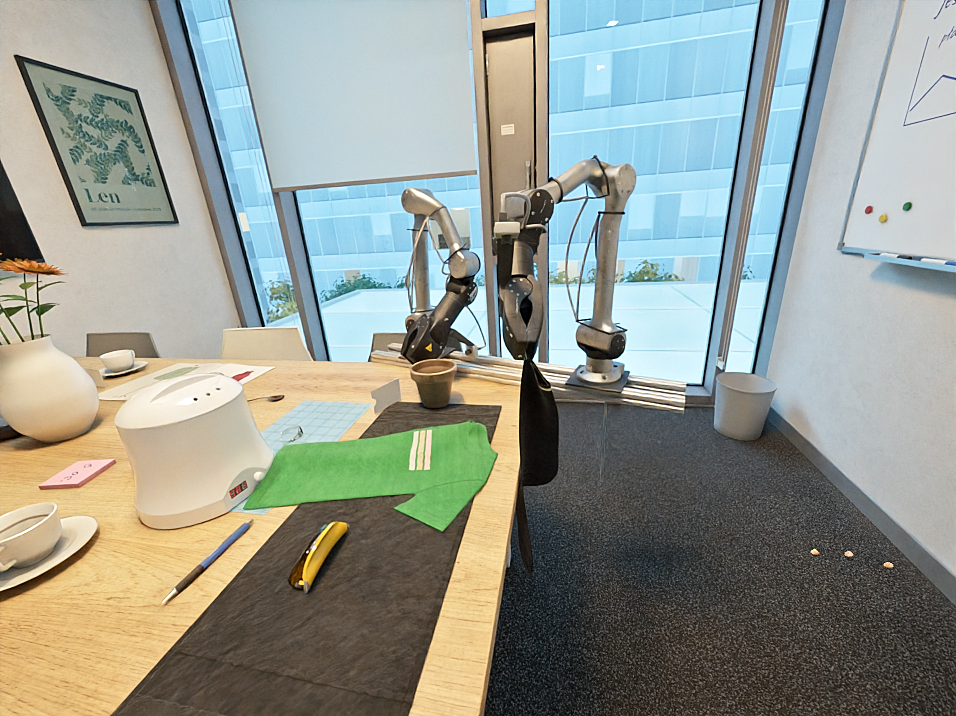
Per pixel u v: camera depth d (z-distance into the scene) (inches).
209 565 20.83
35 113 66.99
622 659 41.11
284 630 17.05
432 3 73.40
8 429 35.53
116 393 44.69
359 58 79.17
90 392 35.67
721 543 54.23
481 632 16.58
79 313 73.27
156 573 20.56
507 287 24.39
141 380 48.28
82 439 35.01
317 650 16.16
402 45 76.81
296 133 87.01
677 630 43.56
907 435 50.90
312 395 41.04
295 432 33.73
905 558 50.40
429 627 16.77
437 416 34.65
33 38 66.70
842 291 62.79
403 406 36.94
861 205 58.46
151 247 85.95
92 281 75.24
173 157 90.63
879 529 54.84
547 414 25.20
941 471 46.38
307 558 18.89
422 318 39.05
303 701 14.46
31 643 17.40
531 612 46.51
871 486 56.62
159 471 22.79
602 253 33.23
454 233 39.24
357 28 77.39
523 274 25.44
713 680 38.84
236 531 22.53
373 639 16.43
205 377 25.71
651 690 38.34
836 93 64.78
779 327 80.56
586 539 56.29
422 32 75.35
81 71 73.30
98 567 21.18
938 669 38.66
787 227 78.15
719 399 78.29
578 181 29.30
